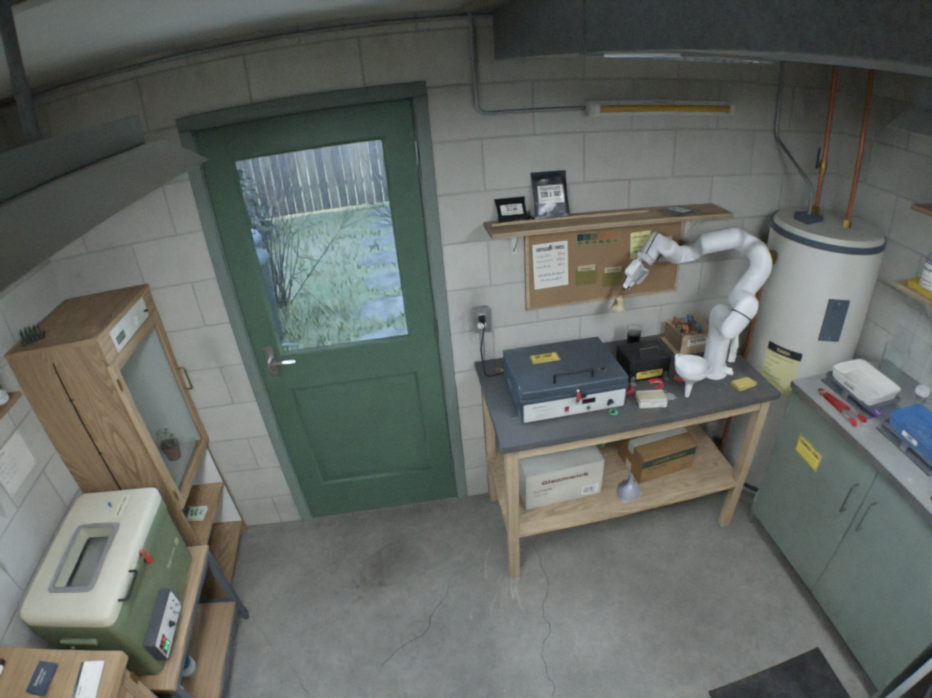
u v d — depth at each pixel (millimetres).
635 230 2111
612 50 813
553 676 1831
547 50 1142
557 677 1825
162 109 1570
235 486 2452
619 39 779
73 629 1173
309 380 2223
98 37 914
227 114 1618
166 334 1991
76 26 742
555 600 2142
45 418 1564
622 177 1996
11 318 1476
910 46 291
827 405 1772
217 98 1595
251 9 1060
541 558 2349
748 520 2392
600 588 2173
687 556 2265
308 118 1695
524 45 1317
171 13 886
